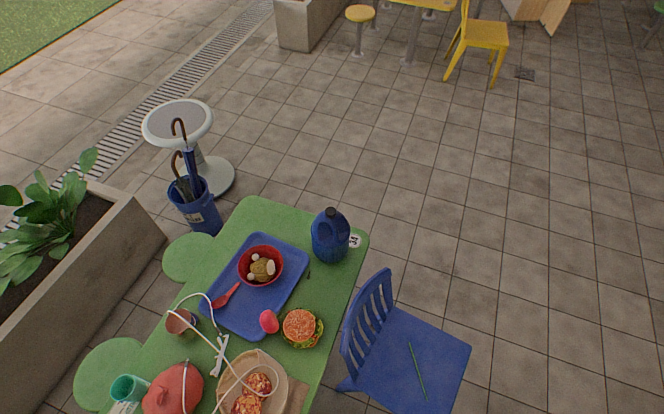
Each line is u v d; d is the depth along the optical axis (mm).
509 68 3542
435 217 2442
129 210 1913
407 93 3280
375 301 1419
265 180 2629
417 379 1433
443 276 2177
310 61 3584
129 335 1947
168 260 1735
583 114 3122
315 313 1282
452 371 1452
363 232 1492
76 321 1796
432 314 2034
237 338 1227
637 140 2928
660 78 3463
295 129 2969
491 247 2303
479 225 2406
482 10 4282
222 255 1420
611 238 2353
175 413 992
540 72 3505
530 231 2381
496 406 1758
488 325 1999
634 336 1970
